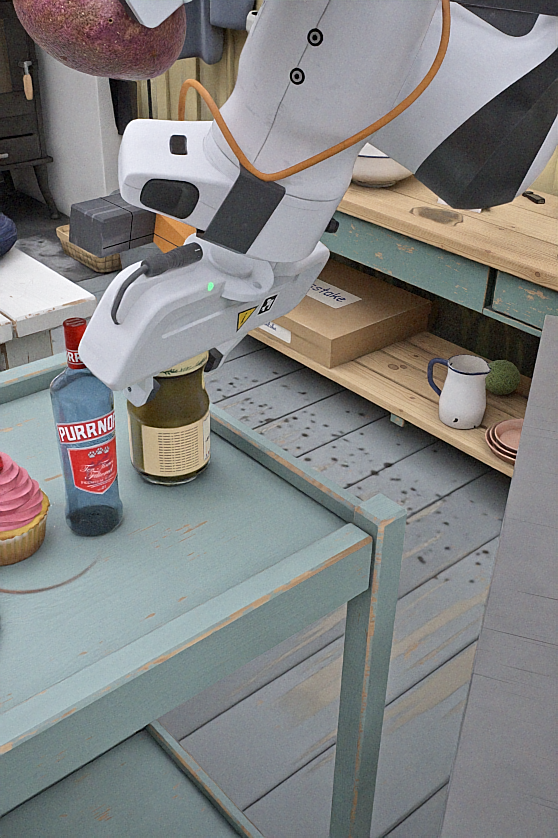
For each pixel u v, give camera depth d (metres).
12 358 0.891
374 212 1.689
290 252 0.537
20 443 0.729
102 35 0.360
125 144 0.521
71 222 0.569
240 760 1.257
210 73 2.523
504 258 1.498
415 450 1.943
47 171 3.201
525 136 0.517
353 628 0.665
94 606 0.570
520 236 1.584
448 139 0.527
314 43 0.451
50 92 3.000
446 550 1.657
